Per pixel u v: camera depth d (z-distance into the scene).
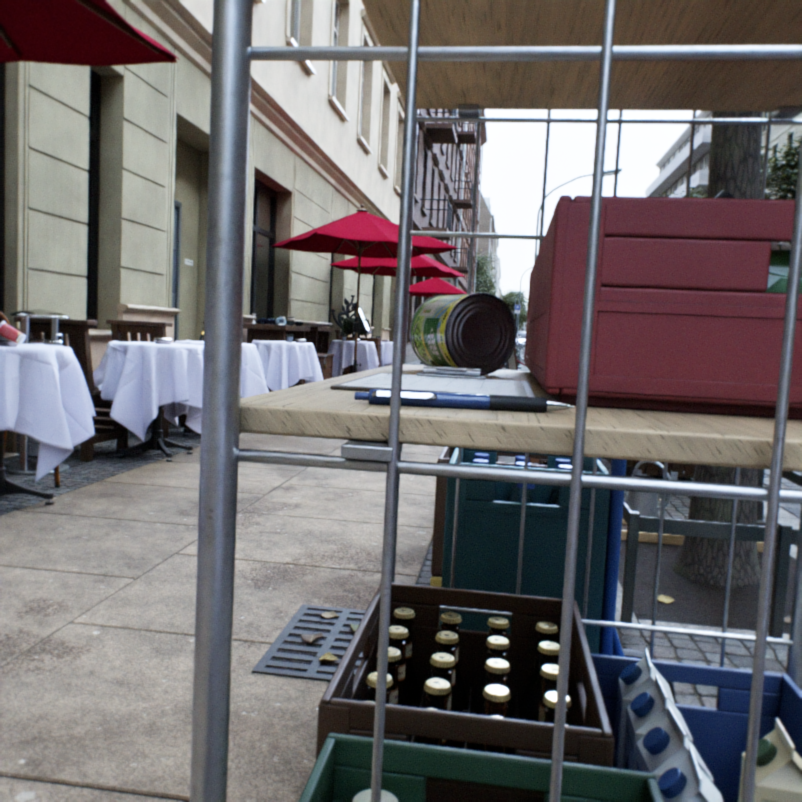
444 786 0.792
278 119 9.617
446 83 1.025
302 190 11.203
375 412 0.450
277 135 9.834
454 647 1.155
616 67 0.936
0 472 3.557
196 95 7.353
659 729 0.914
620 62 0.919
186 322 8.401
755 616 2.573
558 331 0.546
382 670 0.444
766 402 0.532
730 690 1.128
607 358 0.545
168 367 4.806
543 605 1.158
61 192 5.254
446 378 0.778
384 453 0.433
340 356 11.237
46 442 3.380
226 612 0.452
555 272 0.544
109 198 6.087
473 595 1.172
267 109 9.187
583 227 0.539
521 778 0.710
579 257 0.541
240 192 0.432
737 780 1.136
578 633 1.029
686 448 0.425
